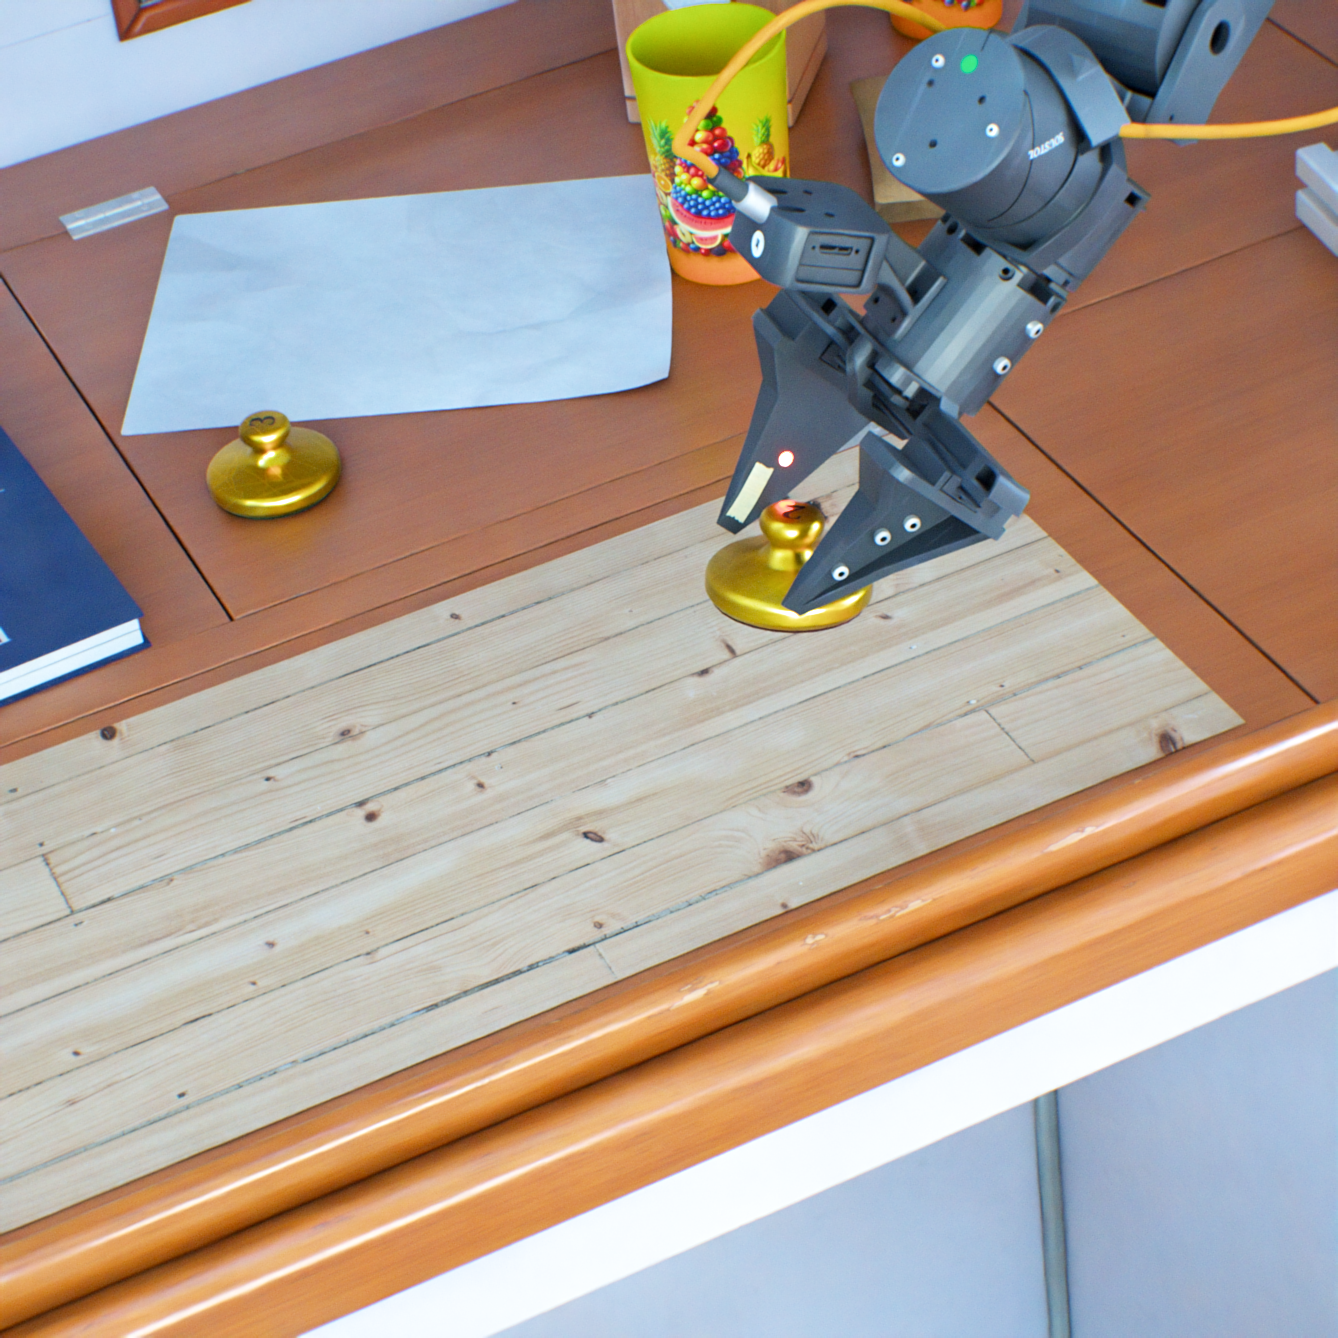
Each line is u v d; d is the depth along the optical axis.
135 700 1.577
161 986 1.420
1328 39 1.923
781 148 1.764
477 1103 1.330
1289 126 1.268
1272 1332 1.912
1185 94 1.271
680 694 1.531
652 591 1.593
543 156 1.925
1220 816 1.426
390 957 1.417
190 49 2.002
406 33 2.057
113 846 1.495
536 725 1.526
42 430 1.765
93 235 1.915
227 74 2.021
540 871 1.448
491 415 1.726
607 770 1.495
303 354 1.791
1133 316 1.728
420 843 1.472
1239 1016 1.799
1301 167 1.756
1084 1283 2.167
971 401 1.303
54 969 1.436
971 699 1.504
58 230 1.924
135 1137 1.353
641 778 1.488
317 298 1.833
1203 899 1.410
